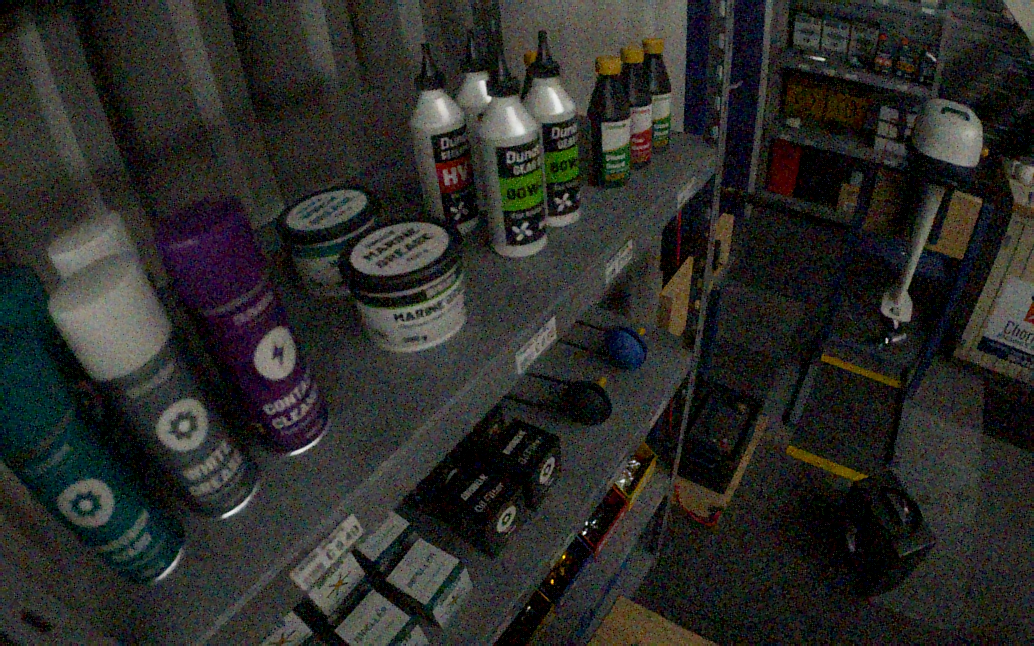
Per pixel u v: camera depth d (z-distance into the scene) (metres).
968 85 2.883
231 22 0.644
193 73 0.634
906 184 1.667
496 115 0.525
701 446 1.859
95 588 0.323
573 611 1.127
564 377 1.084
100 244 0.326
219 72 0.643
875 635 1.411
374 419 0.445
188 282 0.313
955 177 1.323
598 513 1.298
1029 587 1.361
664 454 2.045
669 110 0.781
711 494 1.880
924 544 1.340
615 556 1.223
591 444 0.949
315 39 0.761
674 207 0.744
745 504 1.881
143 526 0.314
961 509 1.682
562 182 0.621
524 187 0.562
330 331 0.543
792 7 3.008
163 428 0.312
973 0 2.548
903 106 2.699
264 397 0.379
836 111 3.177
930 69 2.414
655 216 0.694
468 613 0.728
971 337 2.095
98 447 0.283
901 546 1.354
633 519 1.296
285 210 0.589
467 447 0.870
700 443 1.861
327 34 0.756
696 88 2.098
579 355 1.129
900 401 2.136
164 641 0.295
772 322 2.643
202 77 0.638
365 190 0.605
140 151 0.619
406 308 0.473
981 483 1.744
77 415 0.269
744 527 1.808
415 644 0.662
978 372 2.172
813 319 2.628
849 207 3.167
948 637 1.332
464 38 1.030
